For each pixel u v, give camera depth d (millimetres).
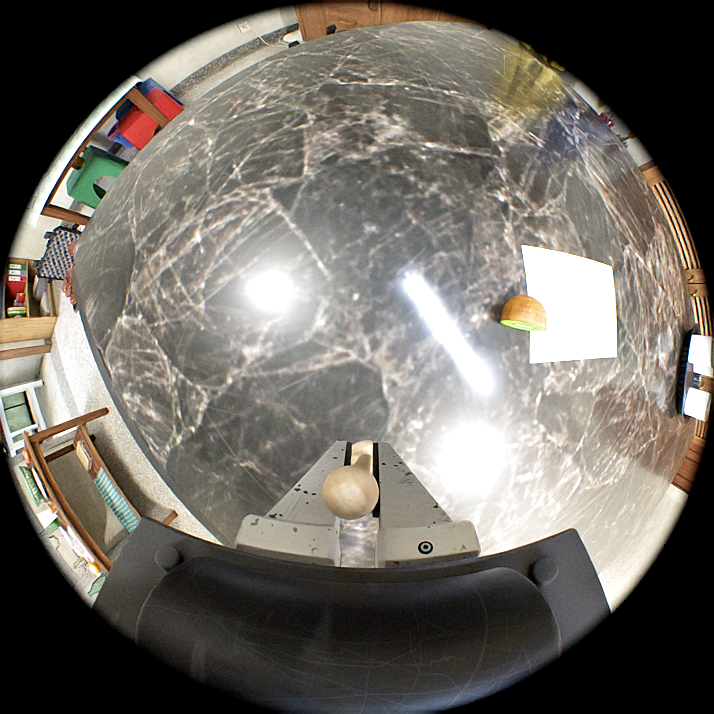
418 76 215
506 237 249
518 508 291
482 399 273
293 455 291
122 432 1103
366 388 277
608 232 231
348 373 276
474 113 223
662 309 233
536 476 283
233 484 301
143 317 280
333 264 263
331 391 279
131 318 281
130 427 306
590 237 237
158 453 304
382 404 279
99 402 1093
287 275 266
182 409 292
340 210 255
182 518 1152
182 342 281
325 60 213
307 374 278
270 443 290
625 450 273
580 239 239
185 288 272
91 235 266
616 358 256
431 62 204
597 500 287
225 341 278
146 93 423
